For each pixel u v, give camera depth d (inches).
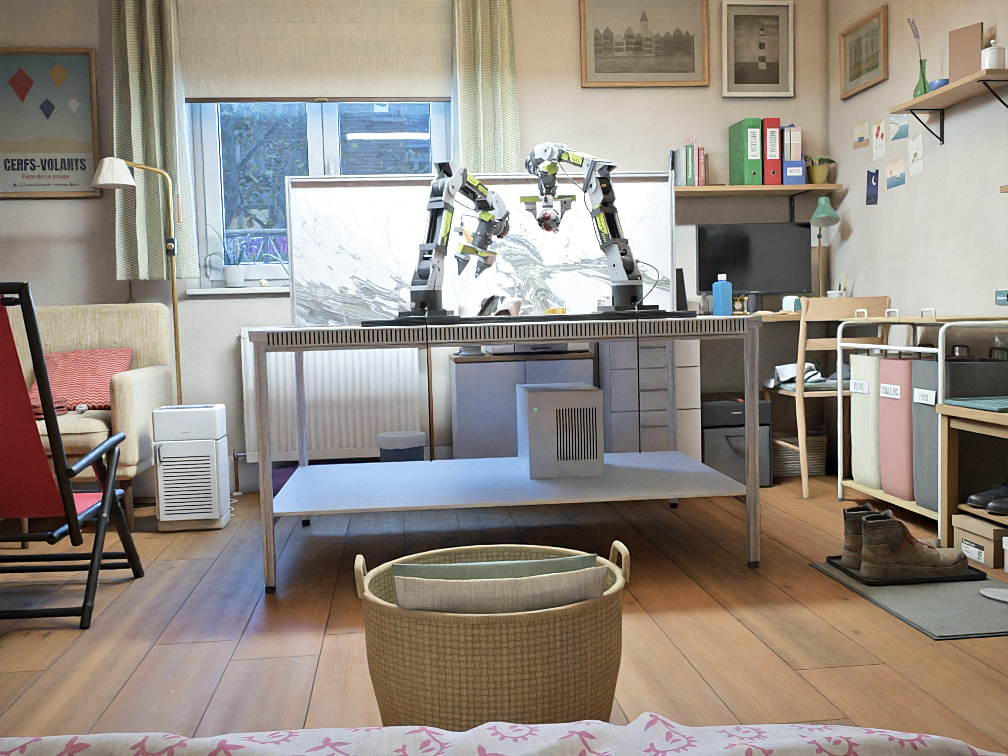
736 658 85.88
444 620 61.03
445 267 147.07
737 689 78.92
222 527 144.70
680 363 159.60
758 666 83.83
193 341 173.64
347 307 146.11
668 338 112.56
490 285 147.86
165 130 167.63
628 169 180.39
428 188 146.09
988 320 124.31
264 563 109.96
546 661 61.70
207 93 170.49
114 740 21.11
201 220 178.19
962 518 117.58
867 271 170.63
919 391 129.73
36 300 170.25
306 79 172.21
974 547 115.56
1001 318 124.46
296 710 77.16
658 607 101.16
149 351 165.11
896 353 151.74
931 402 126.67
